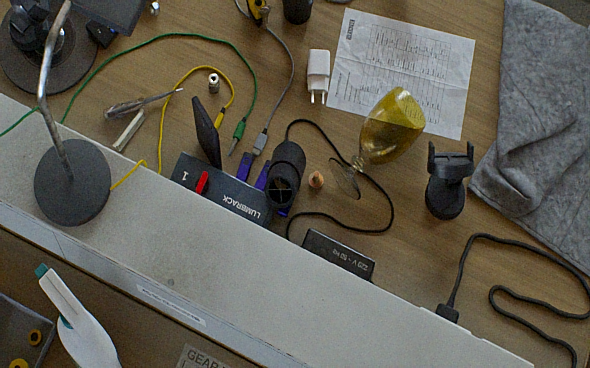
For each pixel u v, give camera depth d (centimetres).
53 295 141.6
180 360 166.1
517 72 182.0
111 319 168.3
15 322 167.7
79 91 181.3
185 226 160.8
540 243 173.1
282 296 157.3
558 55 183.2
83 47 183.6
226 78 182.2
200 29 185.8
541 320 168.8
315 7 187.5
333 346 154.8
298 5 180.5
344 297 157.3
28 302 169.2
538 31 185.8
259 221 168.5
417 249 172.6
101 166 162.5
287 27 186.1
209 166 171.5
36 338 166.9
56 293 141.7
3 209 164.8
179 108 180.7
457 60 184.2
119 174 163.5
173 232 160.5
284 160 168.3
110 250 159.5
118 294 169.7
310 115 180.5
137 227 160.7
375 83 182.6
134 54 184.1
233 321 155.9
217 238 160.2
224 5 187.5
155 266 158.6
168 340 167.2
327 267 158.8
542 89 180.2
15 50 183.3
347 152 178.2
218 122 179.0
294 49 184.7
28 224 164.9
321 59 179.7
